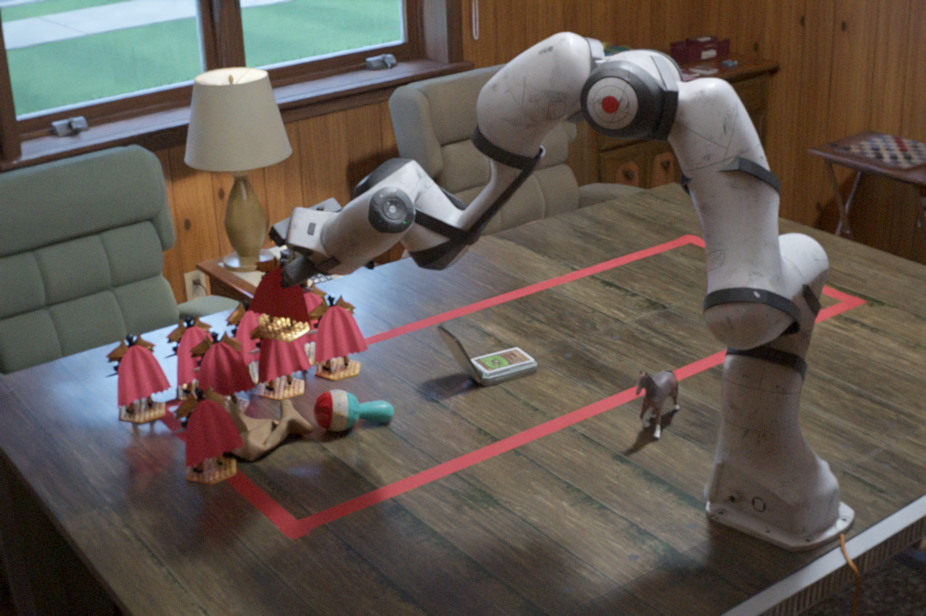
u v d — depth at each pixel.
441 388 2.190
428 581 1.672
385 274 2.685
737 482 1.762
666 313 2.451
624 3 4.880
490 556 1.721
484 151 1.768
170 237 3.292
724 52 4.897
